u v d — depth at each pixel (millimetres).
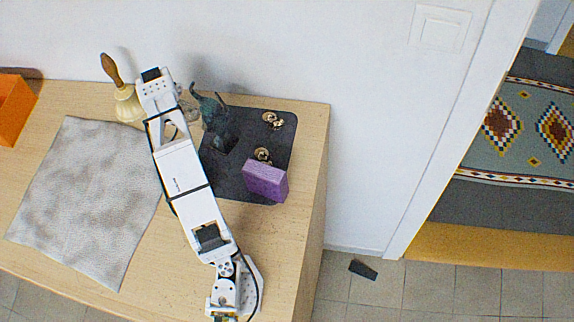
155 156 503
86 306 1451
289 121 763
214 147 734
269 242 651
